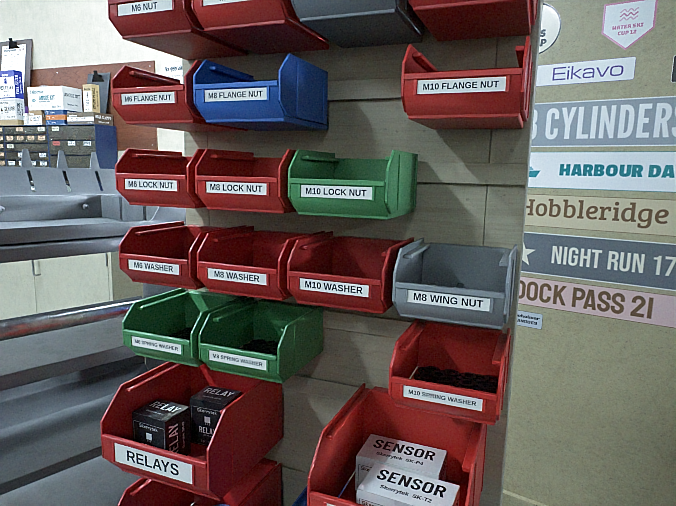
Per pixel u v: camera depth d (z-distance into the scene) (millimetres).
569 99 1427
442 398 461
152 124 572
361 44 559
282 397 676
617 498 1480
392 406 603
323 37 559
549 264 1509
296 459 682
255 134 637
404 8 457
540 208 1505
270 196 500
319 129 589
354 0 449
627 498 1465
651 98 1319
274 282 512
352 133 589
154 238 633
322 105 571
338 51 582
